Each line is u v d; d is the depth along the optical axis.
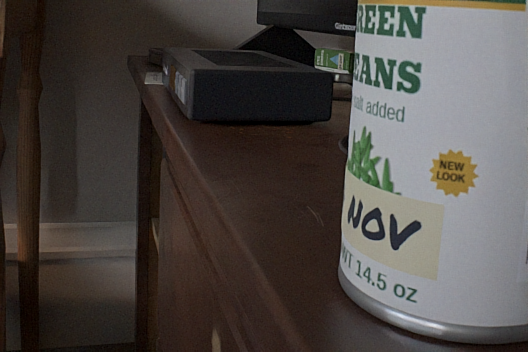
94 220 1.040
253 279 0.184
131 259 1.046
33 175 0.922
